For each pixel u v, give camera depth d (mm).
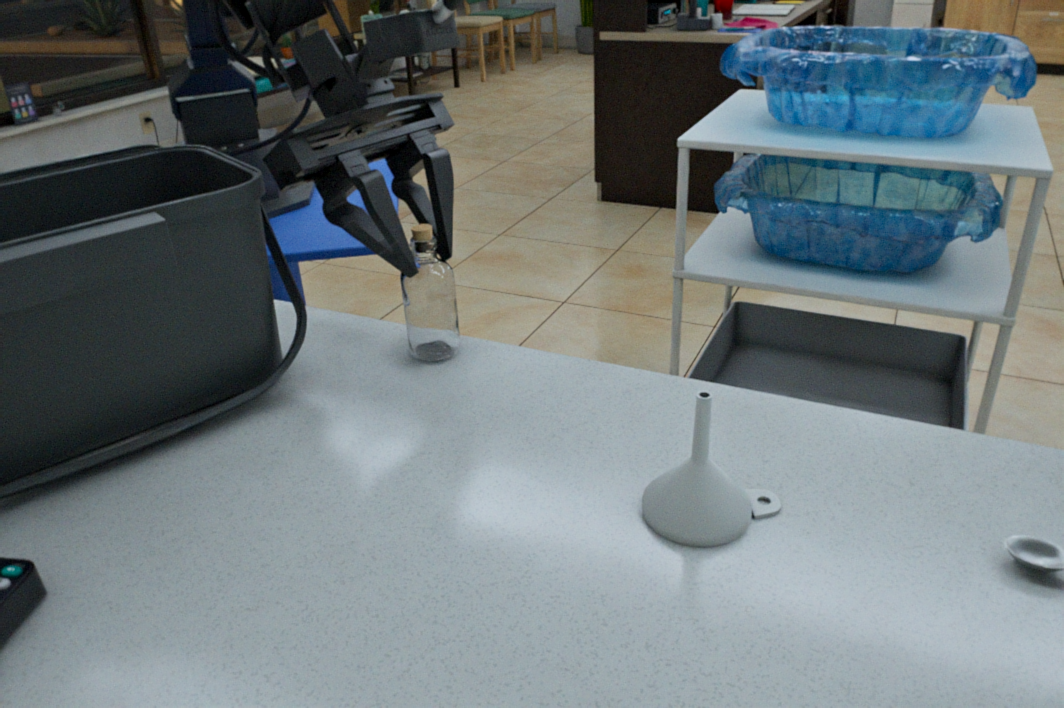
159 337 515
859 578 396
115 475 498
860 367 2151
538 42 7660
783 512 443
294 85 569
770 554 414
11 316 452
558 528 440
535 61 7557
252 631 382
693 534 420
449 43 509
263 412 557
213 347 543
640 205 3737
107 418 513
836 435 505
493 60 7863
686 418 530
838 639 364
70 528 454
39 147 4114
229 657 368
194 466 504
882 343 2119
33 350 467
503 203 3852
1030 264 2975
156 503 472
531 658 362
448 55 6855
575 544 428
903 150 1459
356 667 361
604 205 3765
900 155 1430
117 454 497
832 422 518
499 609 389
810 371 2144
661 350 2497
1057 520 426
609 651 364
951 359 2056
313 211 1014
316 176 552
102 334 490
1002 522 427
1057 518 427
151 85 4743
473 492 470
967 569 398
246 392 547
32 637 382
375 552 428
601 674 353
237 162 566
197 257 512
